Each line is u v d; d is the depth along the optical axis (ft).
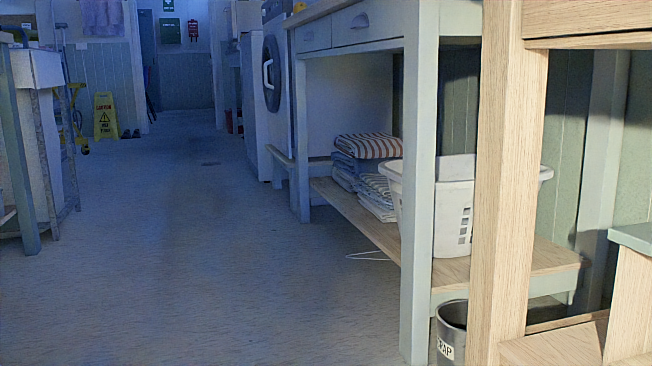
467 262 3.980
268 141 9.512
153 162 12.361
